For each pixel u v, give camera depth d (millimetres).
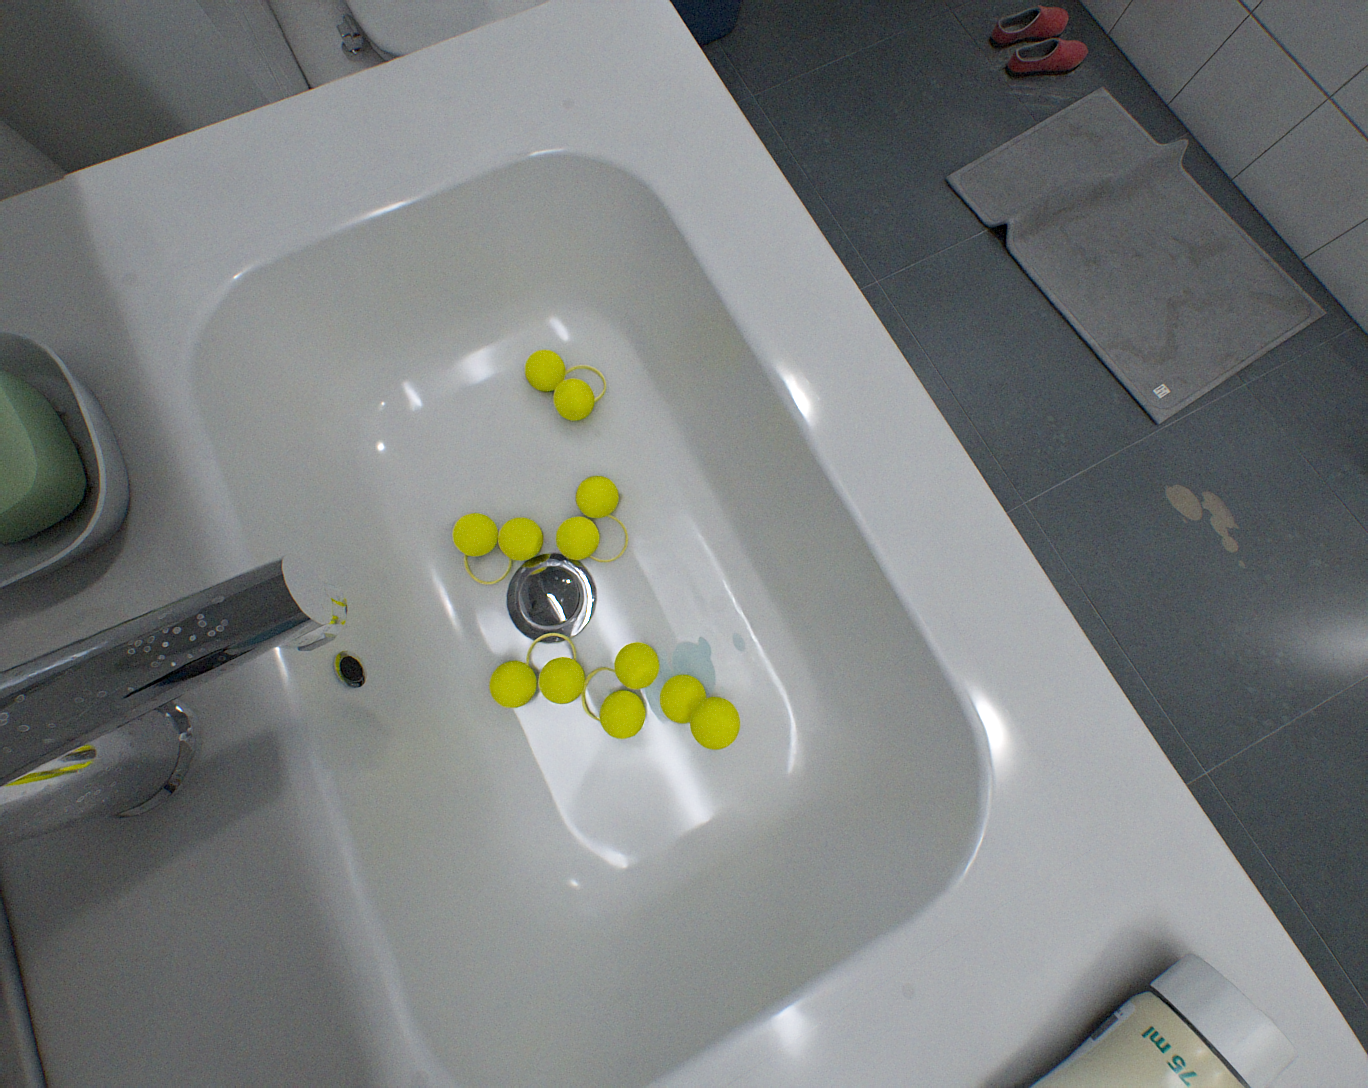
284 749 260
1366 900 1038
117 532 280
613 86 345
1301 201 1282
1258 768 1083
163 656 165
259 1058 234
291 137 333
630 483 409
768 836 344
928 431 298
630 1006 277
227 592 170
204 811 254
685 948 296
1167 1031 217
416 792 301
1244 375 1262
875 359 307
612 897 342
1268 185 1318
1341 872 1047
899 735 317
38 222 317
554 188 353
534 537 374
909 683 301
